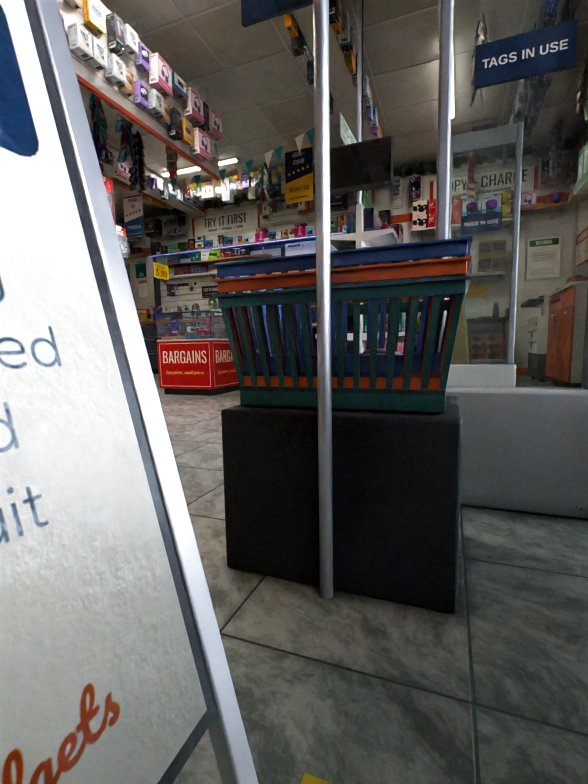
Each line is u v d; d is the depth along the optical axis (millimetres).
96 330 287
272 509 693
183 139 3419
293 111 4218
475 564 741
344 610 618
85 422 262
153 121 3144
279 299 654
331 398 620
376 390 638
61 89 305
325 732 422
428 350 595
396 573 626
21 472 219
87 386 270
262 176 5154
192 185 5920
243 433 697
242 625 588
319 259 590
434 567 604
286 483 678
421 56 3448
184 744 278
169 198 5951
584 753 396
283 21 3055
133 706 249
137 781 240
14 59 274
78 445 254
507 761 390
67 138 302
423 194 5527
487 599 638
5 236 240
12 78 269
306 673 499
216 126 3808
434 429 582
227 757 316
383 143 2445
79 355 269
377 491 622
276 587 680
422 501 599
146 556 283
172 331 3637
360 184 2520
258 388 713
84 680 225
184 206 6294
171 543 308
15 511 212
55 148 289
